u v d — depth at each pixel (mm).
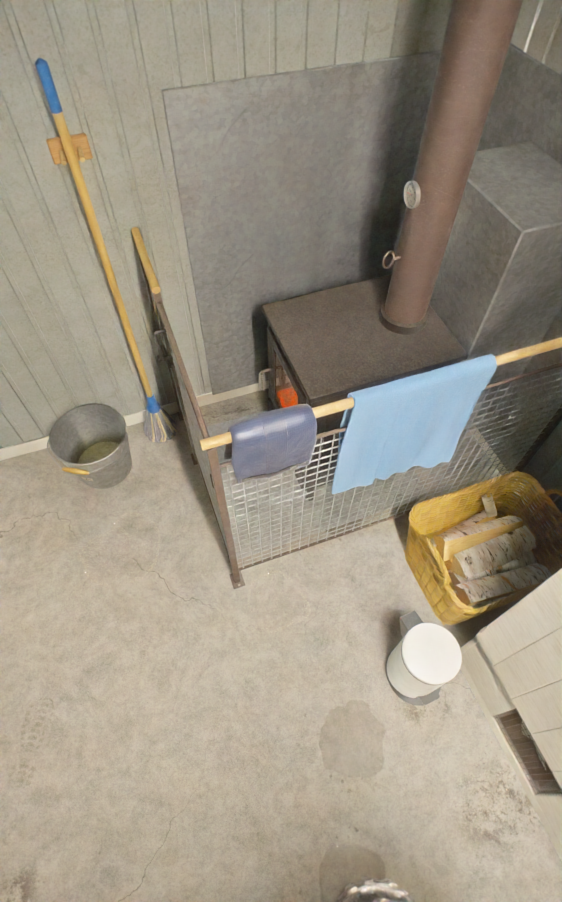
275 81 1358
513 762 1540
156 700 1649
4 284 1555
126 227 1546
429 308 1666
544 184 1363
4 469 2124
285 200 1644
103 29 1161
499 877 1414
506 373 1773
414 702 1650
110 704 1641
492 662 1442
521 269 1355
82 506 2033
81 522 1995
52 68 1185
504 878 1413
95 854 1430
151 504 2042
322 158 1575
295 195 1643
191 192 1517
